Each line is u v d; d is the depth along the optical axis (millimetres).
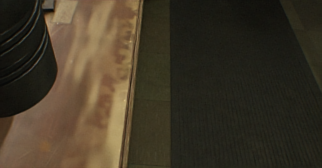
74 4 490
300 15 2127
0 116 93
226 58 1753
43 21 87
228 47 1822
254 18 2051
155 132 1379
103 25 459
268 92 1595
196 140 1363
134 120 1415
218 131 1403
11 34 77
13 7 74
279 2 2218
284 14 2115
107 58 411
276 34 1947
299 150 1366
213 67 1695
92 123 338
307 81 1676
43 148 313
